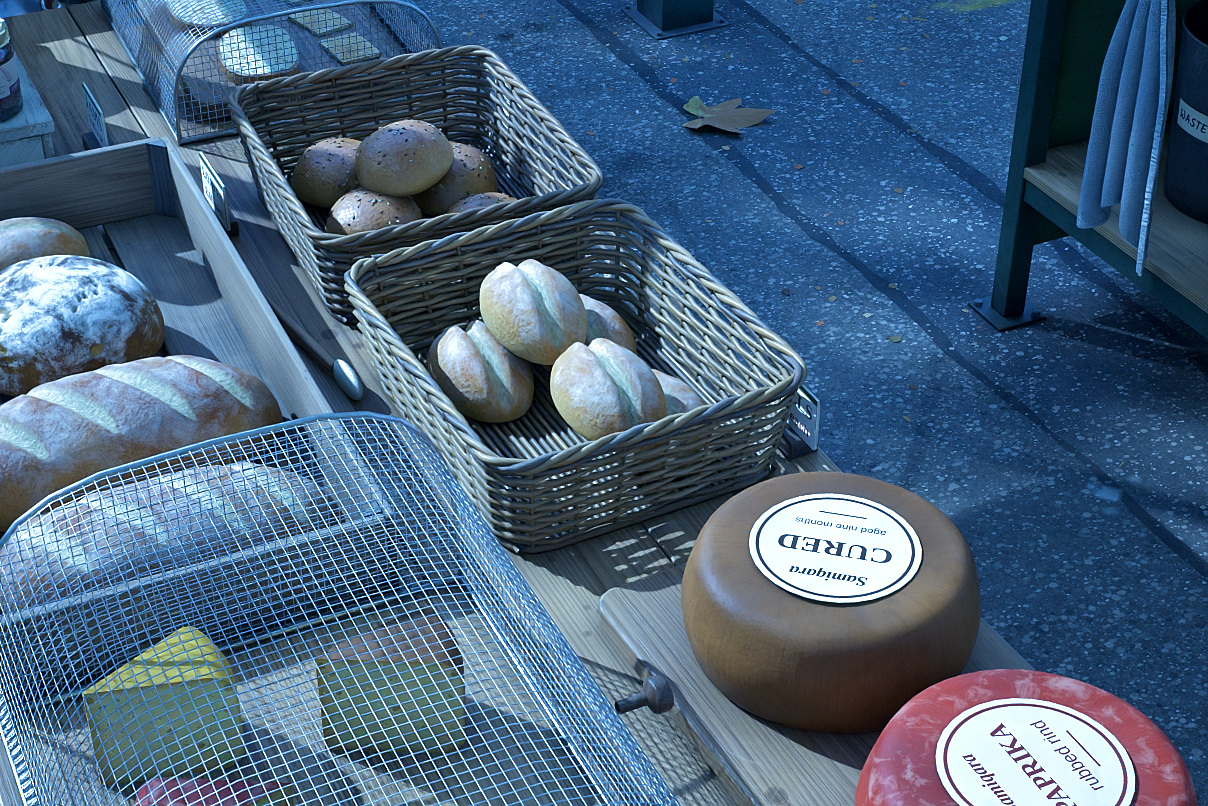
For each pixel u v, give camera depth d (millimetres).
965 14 4160
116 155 1805
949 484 2845
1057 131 3082
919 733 1161
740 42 4050
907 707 1182
